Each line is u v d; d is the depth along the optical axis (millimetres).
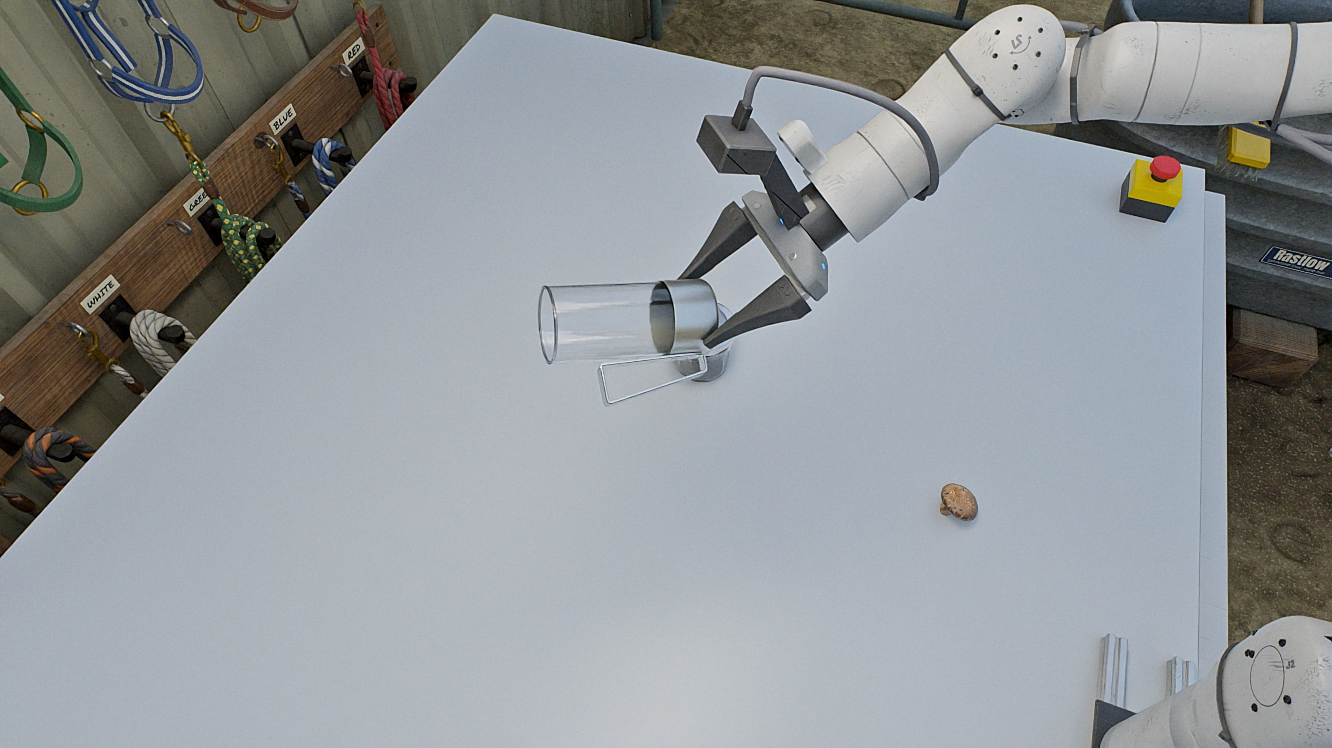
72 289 1165
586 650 887
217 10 1304
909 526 968
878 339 1130
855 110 1421
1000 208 1277
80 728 846
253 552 957
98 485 1010
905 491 994
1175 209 1271
